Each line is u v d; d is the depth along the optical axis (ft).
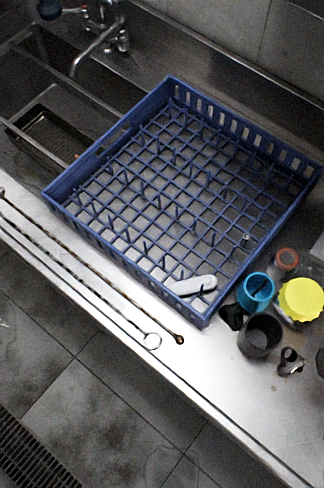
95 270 3.201
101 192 3.523
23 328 5.852
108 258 3.283
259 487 5.053
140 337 3.028
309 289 2.808
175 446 5.244
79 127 4.838
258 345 2.980
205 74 3.809
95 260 3.276
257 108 3.695
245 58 3.480
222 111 3.528
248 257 3.244
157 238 3.312
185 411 5.405
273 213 3.445
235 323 2.960
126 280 3.208
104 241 2.990
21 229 3.388
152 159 3.627
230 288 2.864
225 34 3.427
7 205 3.480
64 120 4.613
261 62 3.400
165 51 3.936
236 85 3.652
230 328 3.054
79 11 3.975
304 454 2.715
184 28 3.592
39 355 5.699
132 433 5.299
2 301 6.013
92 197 3.468
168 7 3.619
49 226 3.400
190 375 2.919
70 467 5.144
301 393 2.870
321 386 2.888
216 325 3.063
